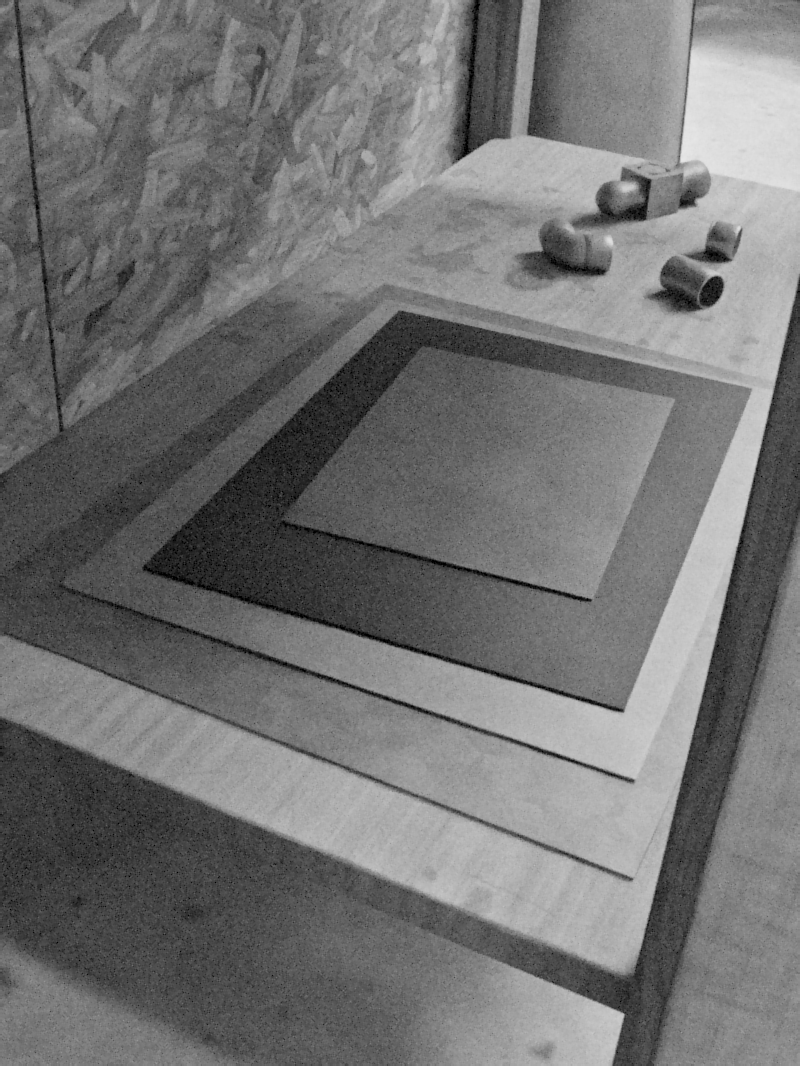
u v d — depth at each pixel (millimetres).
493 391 728
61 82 649
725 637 312
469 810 475
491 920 437
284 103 850
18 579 575
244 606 564
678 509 641
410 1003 615
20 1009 601
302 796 479
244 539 603
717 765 333
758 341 813
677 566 601
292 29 832
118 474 652
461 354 764
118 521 615
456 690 526
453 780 487
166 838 692
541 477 656
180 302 808
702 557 611
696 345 804
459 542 606
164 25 711
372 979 625
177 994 613
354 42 911
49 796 712
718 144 1716
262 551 596
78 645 540
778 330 828
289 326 798
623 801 482
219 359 758
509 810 476
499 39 1078
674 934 370
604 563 598
